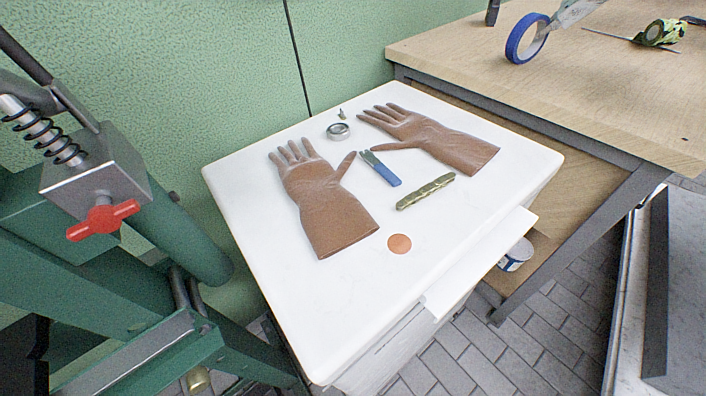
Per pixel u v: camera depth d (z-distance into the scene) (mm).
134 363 323
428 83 691
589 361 926
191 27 445
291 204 430
